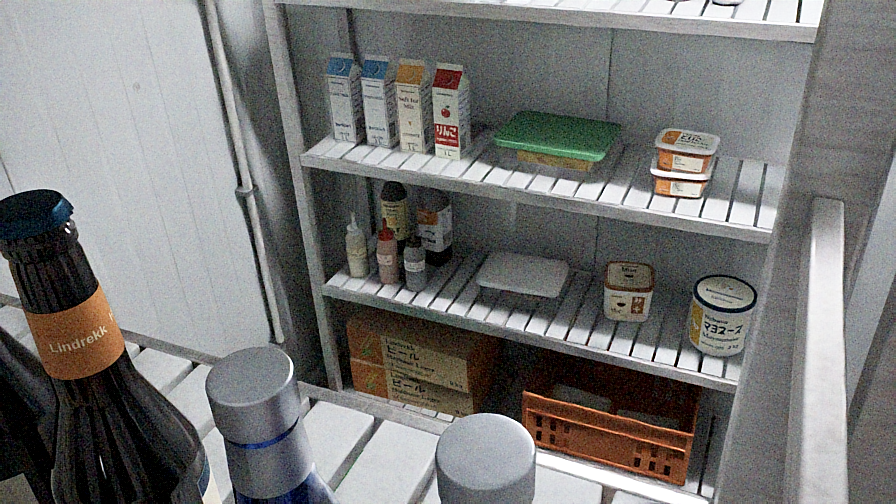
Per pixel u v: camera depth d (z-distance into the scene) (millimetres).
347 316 2687
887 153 290
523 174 1773
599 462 2073
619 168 1778
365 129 1992
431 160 1860
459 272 2176
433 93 1783
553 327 1941
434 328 2213
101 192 1641
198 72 1849
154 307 1859
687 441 1908
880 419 351
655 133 1860
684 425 2172
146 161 1746
